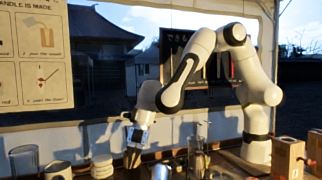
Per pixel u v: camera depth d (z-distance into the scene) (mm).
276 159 667
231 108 1193
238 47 806
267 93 778
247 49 810
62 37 801
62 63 809
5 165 785
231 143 1081
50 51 789
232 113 1199
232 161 889
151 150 1007
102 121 913
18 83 759
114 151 950
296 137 3430
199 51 713
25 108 775
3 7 723
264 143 863
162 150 940
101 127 914
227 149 1029
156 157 921
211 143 1031
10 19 733
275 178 673
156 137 1014
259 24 1199
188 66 659
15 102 761
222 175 776
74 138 872
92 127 894
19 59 754
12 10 733
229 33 718
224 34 736
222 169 835
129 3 923
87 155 896
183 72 648
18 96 763
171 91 614
